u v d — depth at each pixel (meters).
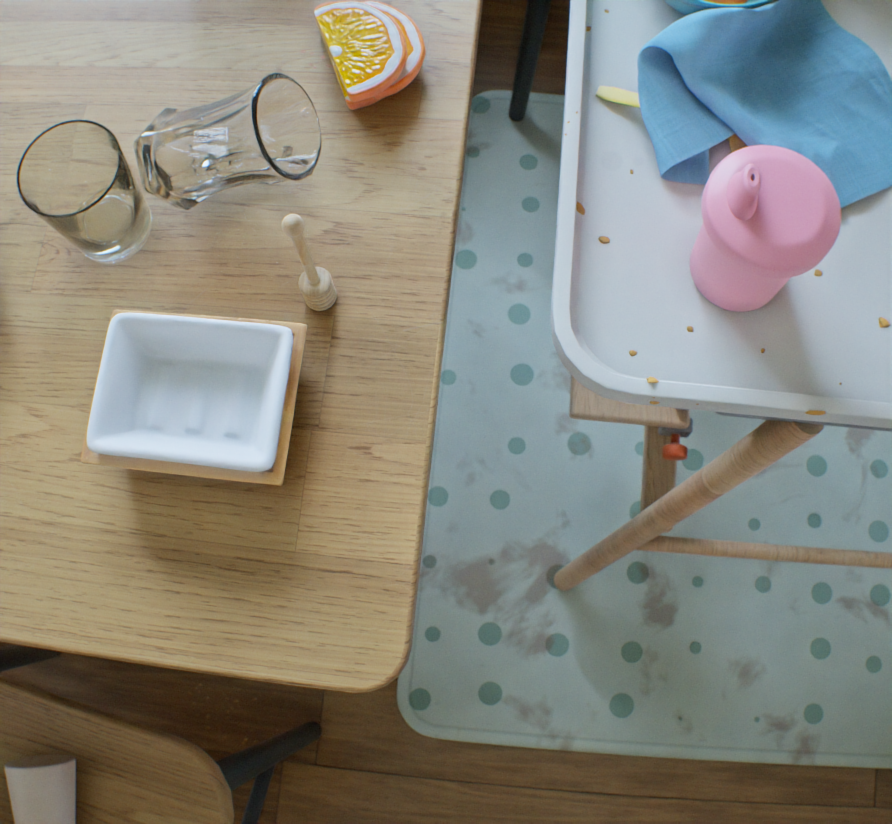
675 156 0.593
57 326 0.599
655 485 1.084
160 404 0.557
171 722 1.245
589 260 0.591
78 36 0.662
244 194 0.622
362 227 0.614
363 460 0.572
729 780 1.214
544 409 1.355
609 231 0.596
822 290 0.584
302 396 0.584
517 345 1.381
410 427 0.577
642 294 0.584
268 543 0.560
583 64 0.611
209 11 0.664
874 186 0.599
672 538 1.102
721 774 1.217
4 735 0.802
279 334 0.544
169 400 0.559
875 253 0.591
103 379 0.537
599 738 1.232
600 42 0.636
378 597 0.551
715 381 0.569
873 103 0.616
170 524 0.563
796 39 0.634
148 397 0.561
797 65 0.621
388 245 0.610
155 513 0.565
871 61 0.613
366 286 0.602
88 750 0.799
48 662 1.267
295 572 0.555
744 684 1.247
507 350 1.379
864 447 1.333
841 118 0.616
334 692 1.255
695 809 1.205
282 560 0.557
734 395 0.548
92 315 0.600
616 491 1.322
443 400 1.360
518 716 1.242
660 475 1.087
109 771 0.794
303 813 1.211
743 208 0.489
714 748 1.225
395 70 0.606
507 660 1.262
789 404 0.546
